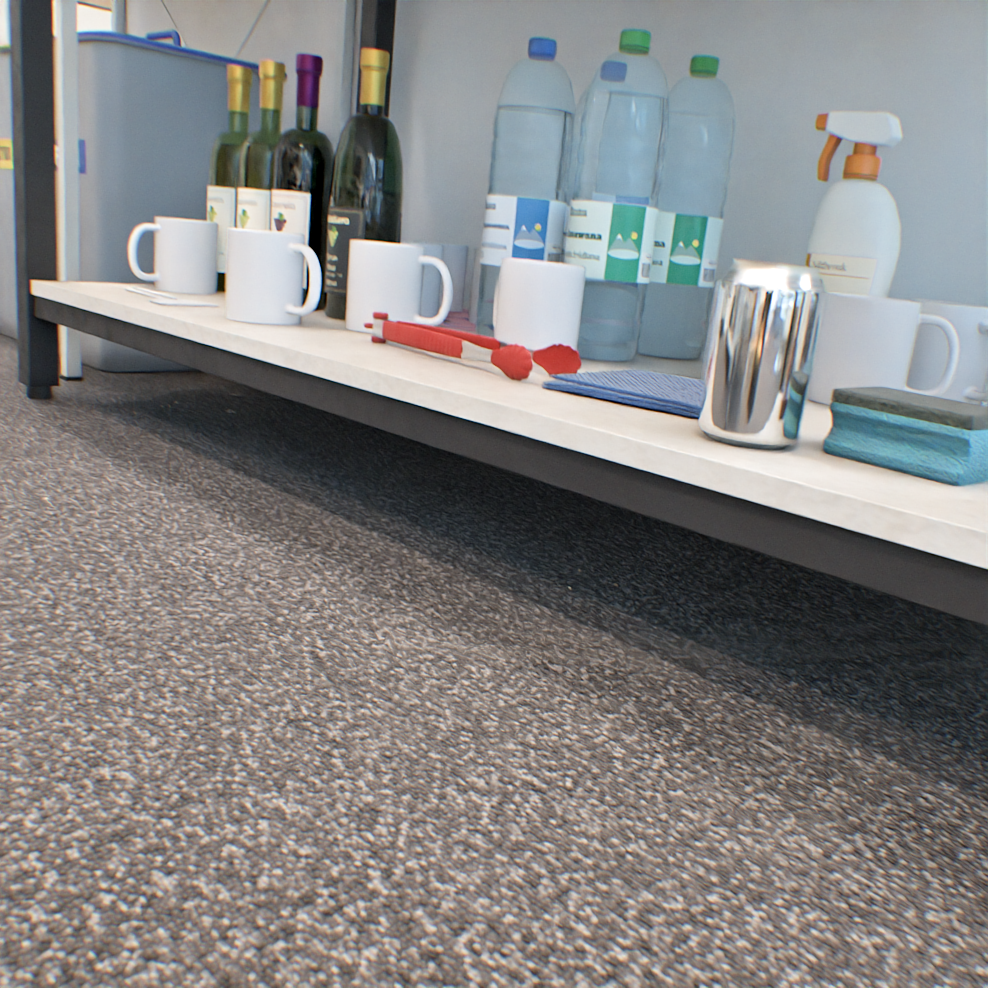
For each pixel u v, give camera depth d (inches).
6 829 16.88
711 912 16.59
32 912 15.00
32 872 15.88
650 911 16.46
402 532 35.53
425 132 61.96
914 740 23.52
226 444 46.11
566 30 53.20
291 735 20.87
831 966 15.59
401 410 30.37
